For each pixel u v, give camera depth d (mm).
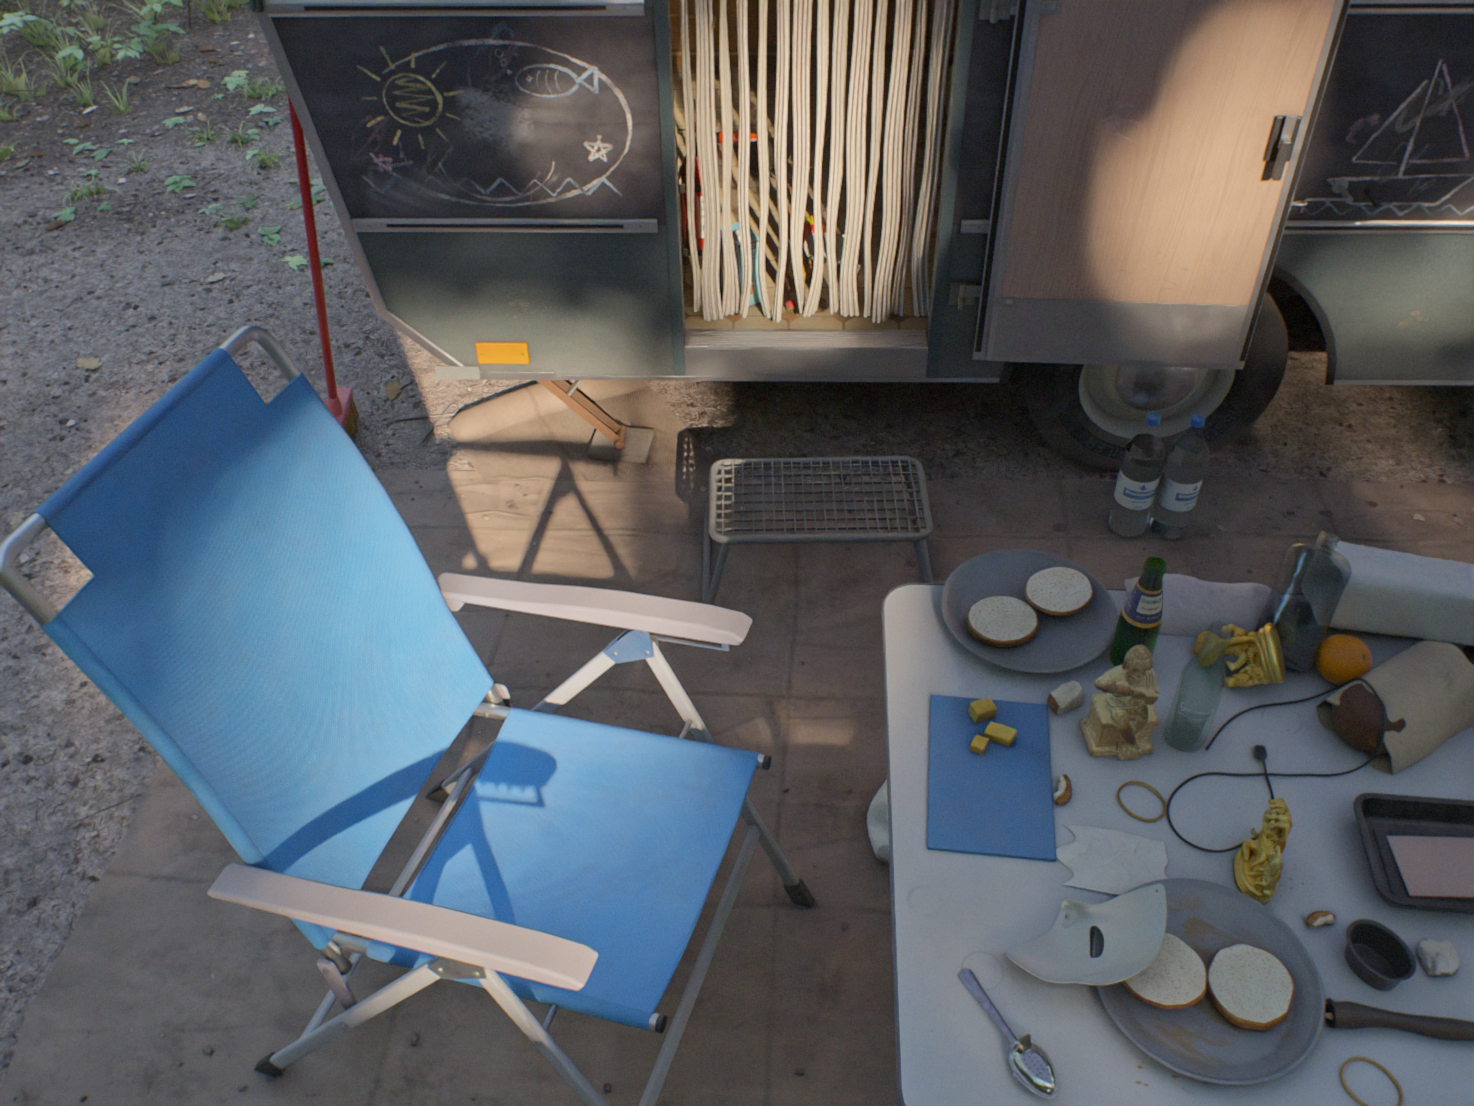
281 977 2258
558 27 2462
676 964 1776
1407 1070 1406
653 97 2548
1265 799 1669
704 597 2911
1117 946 1482
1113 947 1483
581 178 2666
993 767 1704
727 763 2022
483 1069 2132
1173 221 2607
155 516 1627
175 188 4413
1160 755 1723
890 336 2940
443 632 2079
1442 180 2616
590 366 2975
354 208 2726
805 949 2285
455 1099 2096
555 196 2695
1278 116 2442
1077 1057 1421
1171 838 1627
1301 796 1672
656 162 2638
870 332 2953
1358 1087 1393
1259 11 2326
